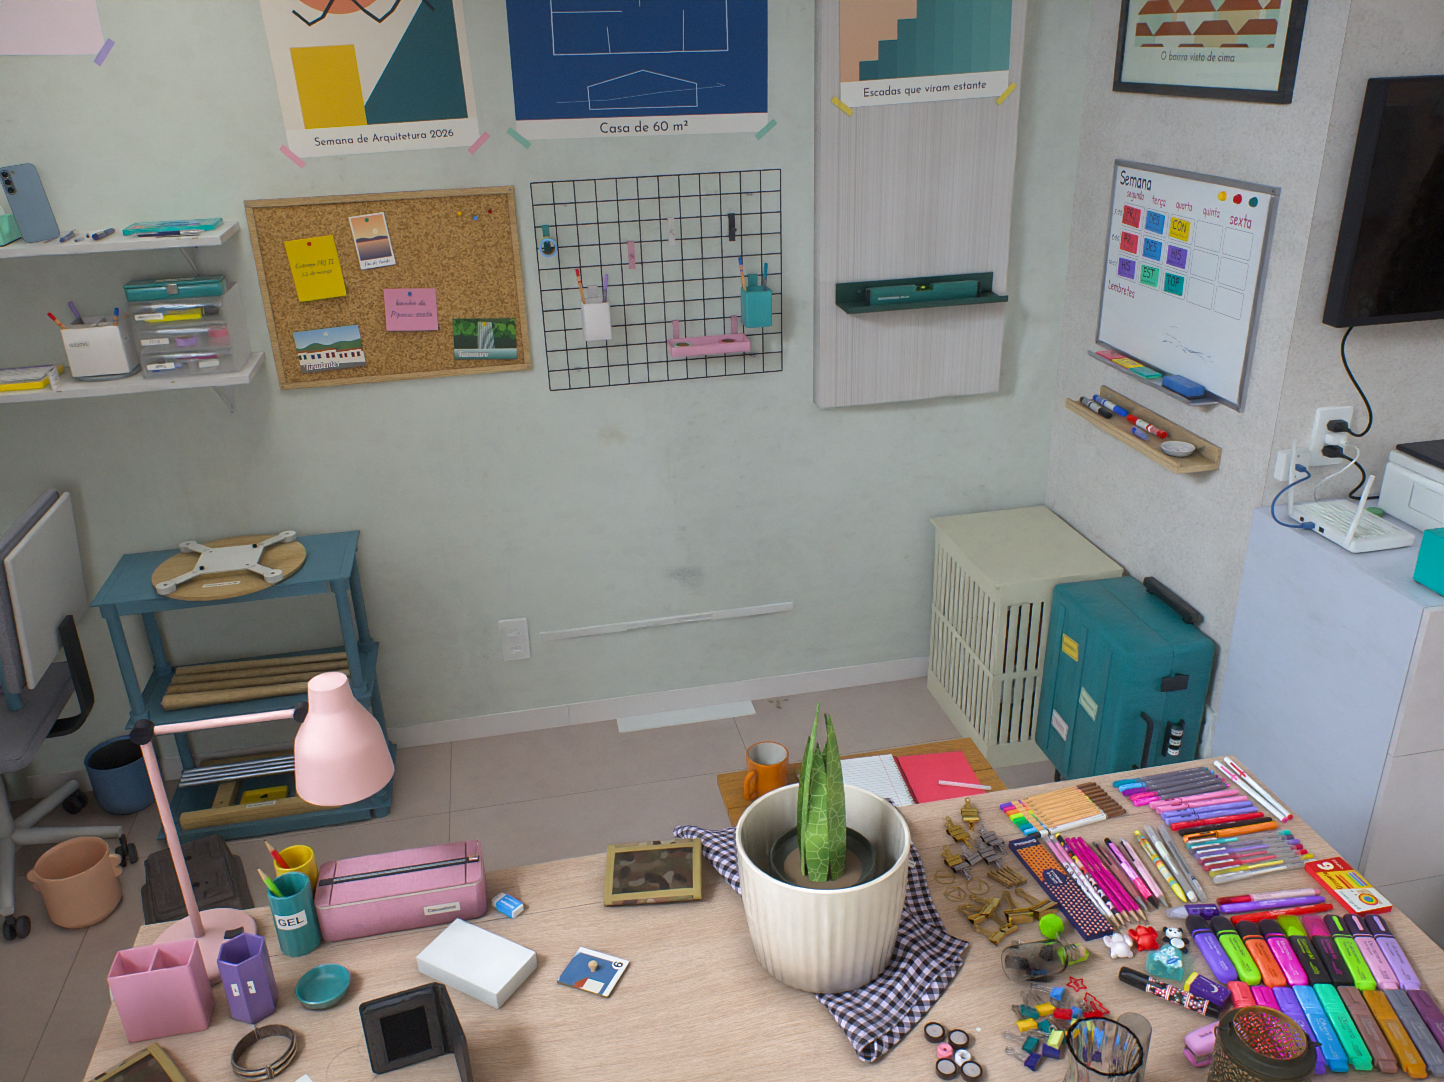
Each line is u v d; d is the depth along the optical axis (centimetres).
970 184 279.5
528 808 289.8
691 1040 129.2
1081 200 288.9
